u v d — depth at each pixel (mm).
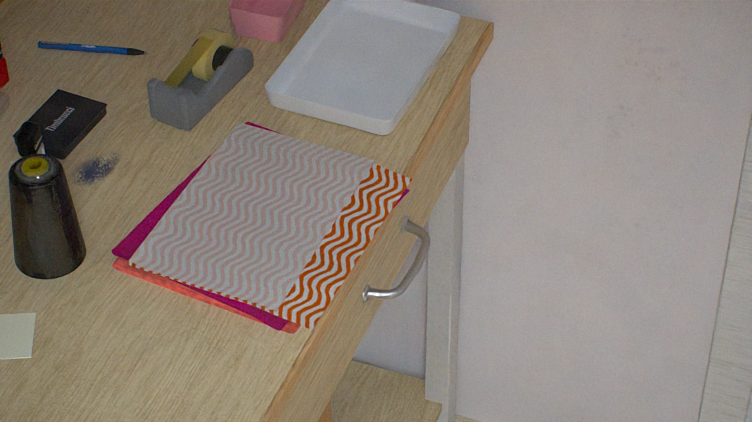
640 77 2312
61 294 1918
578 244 2541
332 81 2193
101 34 2274
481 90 2425
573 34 2307
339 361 2025
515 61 2371
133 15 2305
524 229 2561
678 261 2491
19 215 1877
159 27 2285
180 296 1914
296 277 1921
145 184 2053
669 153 2374
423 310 2749
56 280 1934
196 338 1867
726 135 2320
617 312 2598
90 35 2273
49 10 2314
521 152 2469
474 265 2645
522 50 2355
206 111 2142
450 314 2600
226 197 2017
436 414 2718
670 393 2665
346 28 2276
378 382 2768
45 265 1909
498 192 2534
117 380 1823
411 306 2754
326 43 2252
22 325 1882
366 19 2291
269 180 2039
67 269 1923
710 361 2575
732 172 2356
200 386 1816
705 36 2234
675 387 2653
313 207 2003
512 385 2784
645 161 2398
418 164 2101
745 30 2206
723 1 2191
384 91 2177
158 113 2128
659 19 2243
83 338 1868
